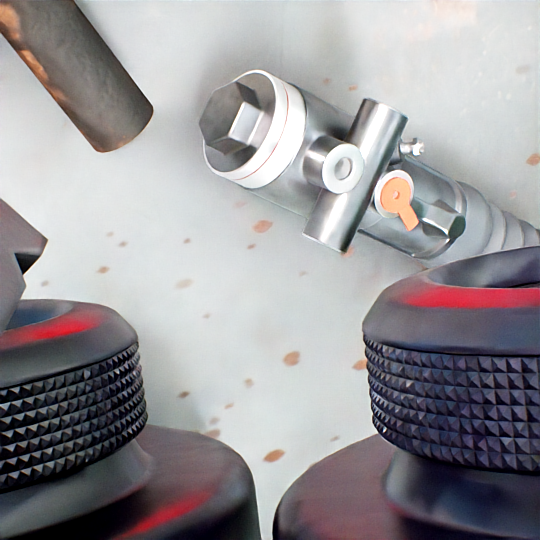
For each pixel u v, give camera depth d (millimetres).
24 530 94
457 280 100
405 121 274
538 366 77
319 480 99
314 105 274
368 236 300
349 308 321
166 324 295
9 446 93
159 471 108
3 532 93
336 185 268
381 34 302
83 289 282
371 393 94
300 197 278
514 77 326
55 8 241
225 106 270
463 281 101
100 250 281
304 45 292
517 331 79
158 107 278
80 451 97
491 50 319
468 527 83
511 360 78
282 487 327
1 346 95
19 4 238
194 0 275
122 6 267
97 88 250
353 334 324
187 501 98
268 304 308
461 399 81
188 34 277
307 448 327
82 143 272
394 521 87
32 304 118
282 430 321
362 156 270
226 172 272
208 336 302
